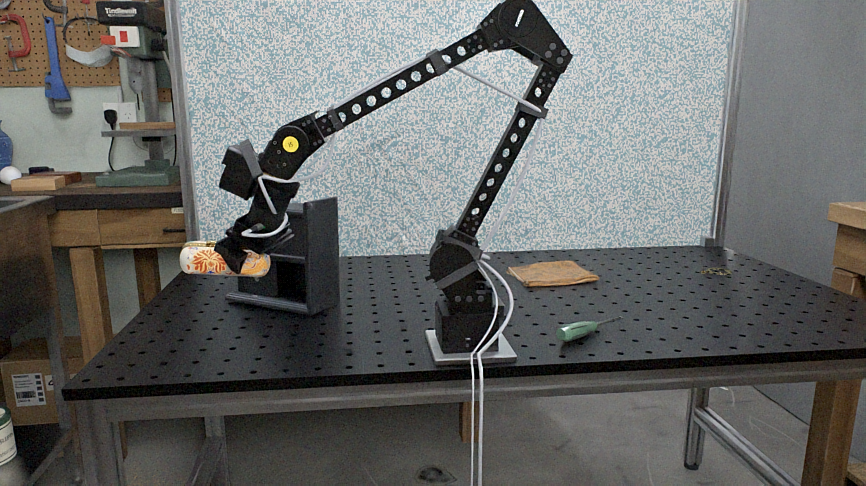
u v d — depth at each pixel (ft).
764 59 7.845
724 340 3.638
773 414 7.581
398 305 4.311
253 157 3.145
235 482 6.294
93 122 7.653
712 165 5.896
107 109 7.521
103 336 6.260
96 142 7.709
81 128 7.653
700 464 6.548
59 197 5.826
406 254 5.768
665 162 5.839
